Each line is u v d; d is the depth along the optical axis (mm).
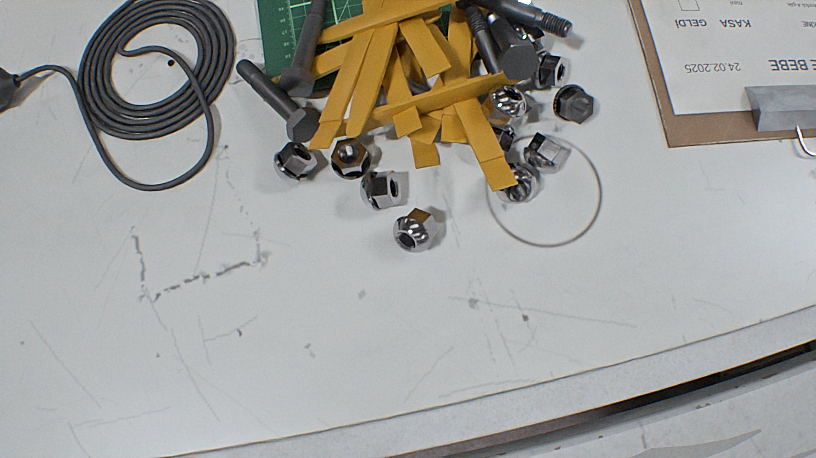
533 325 316
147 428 303
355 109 307
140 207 335
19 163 344
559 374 309
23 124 351
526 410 299
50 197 338
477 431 297
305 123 318
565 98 326
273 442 296
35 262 327
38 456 297
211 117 342
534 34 334
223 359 313
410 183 337
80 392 307
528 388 303
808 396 292
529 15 322
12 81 336
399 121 311
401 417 299
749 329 308
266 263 326
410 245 315
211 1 372
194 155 343
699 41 356
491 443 1028
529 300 320
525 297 320
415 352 313
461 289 322
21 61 364
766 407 291
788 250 325
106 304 320
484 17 357
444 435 296
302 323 318
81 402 306
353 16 363
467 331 316
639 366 304
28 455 297
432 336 315
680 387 1047
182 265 326
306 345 315
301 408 306
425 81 354
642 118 347
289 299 321
